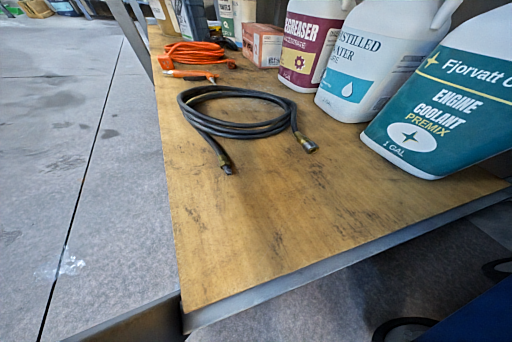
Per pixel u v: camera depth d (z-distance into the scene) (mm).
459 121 198
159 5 721
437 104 209
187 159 263
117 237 331
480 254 365
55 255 302
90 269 292
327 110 394
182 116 346
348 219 212
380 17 237
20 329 237
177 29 798
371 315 279
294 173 260
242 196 224
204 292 151
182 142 290
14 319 244
